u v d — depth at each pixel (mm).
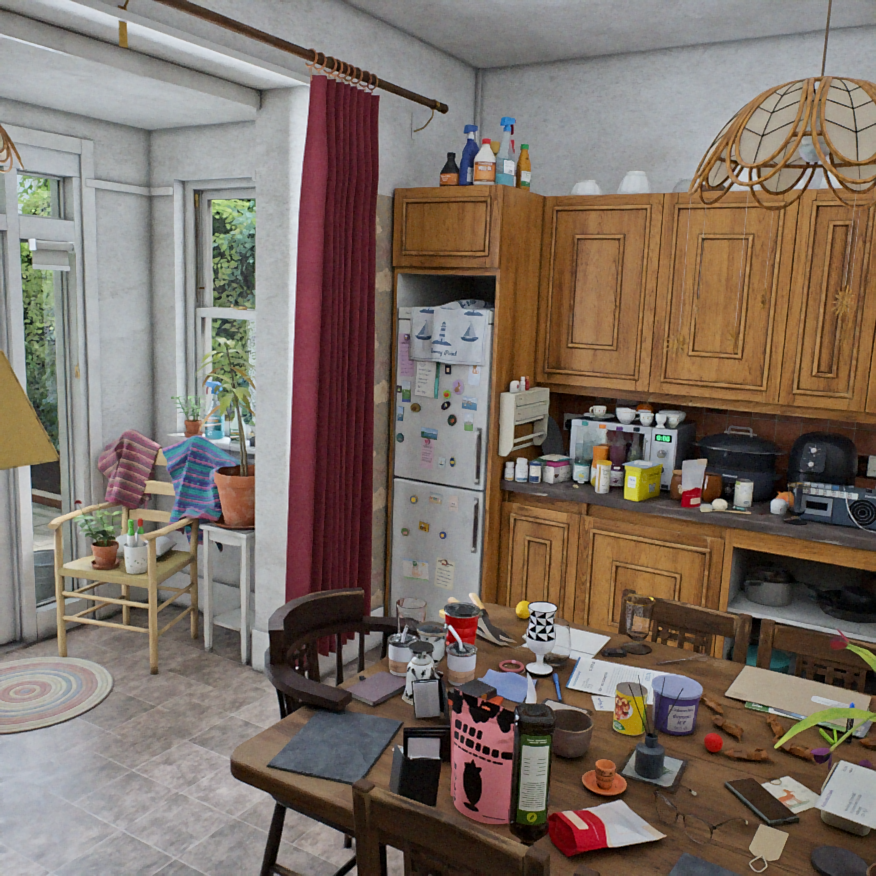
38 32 2721
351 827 1712
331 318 3518
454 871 1517
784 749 1994
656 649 2554
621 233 3913
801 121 1810
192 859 2675
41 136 3930
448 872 1522
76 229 4160
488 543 4013
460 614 2374
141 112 3983
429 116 4203
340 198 3469
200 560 4659
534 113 4422
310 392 3447
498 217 3739
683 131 4051
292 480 3502
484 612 2655
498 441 3975
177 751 3288
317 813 1756
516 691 2223
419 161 4174
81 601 4441
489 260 3787
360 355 3705
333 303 3507
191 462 4210
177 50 3010
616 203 3907
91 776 3101
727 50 3907
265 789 1827
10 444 1890
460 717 1723
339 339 3565
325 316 3471
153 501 4772
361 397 3735
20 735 3361
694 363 3816
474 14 3651
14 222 3887
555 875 1538
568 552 3932
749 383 3706
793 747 1977
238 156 4160
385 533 4307
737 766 1923
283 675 2199
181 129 4331
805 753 1956
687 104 4027
